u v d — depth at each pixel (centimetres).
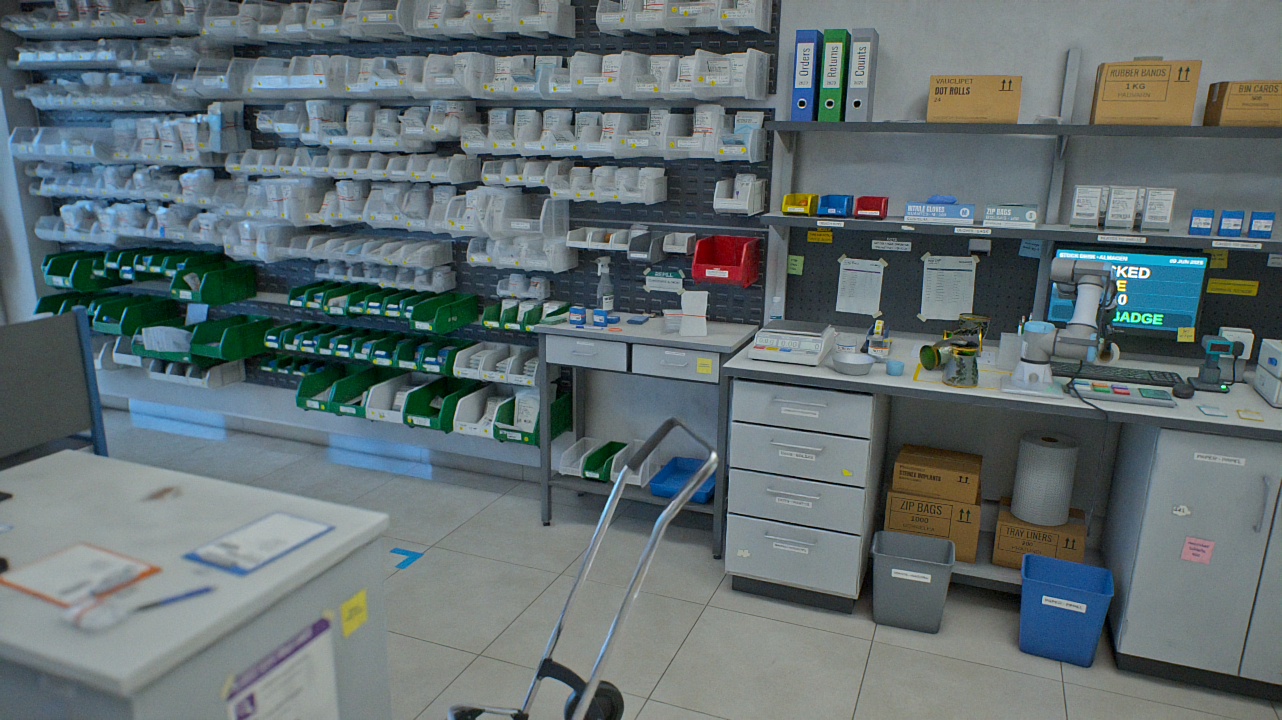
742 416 313.6
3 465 215.6
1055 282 286.3
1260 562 263.4
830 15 337.5
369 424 471.4
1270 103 272.1
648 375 356.5
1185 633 276.1
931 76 303.8
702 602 330.5
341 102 428.7
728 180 356.4
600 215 392.2
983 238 310.2
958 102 303.1
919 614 310.9
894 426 361.2
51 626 142.0
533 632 308.8
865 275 354.0
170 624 143.2
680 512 408.5
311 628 169.4
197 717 145.6
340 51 421.3
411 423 412.7
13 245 514.8
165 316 495.1
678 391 399.5
